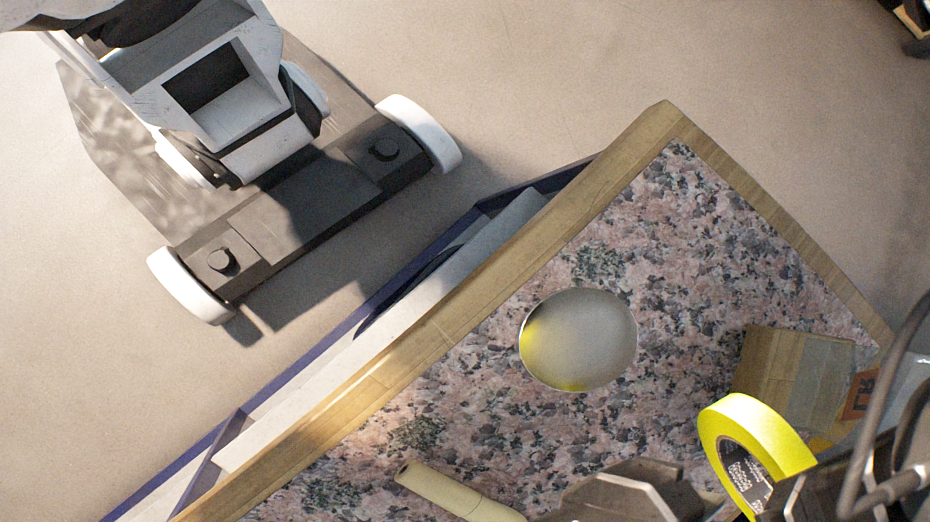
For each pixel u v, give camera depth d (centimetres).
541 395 56.8
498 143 150.3
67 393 148.4
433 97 150.7
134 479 147.6
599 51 151.1
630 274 57.2
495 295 57.3
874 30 151.6
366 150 129.0
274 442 58.9
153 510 98.5
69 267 149.5
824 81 150.9
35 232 149.8
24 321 149.0
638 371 56.9
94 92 133.9
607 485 24.9
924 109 150.6
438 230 149.6
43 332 148.9
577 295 56.1
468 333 57.2
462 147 150.3
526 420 56.7
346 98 133.7
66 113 150.8
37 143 150.6
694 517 23.1
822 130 150.4
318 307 149.0
